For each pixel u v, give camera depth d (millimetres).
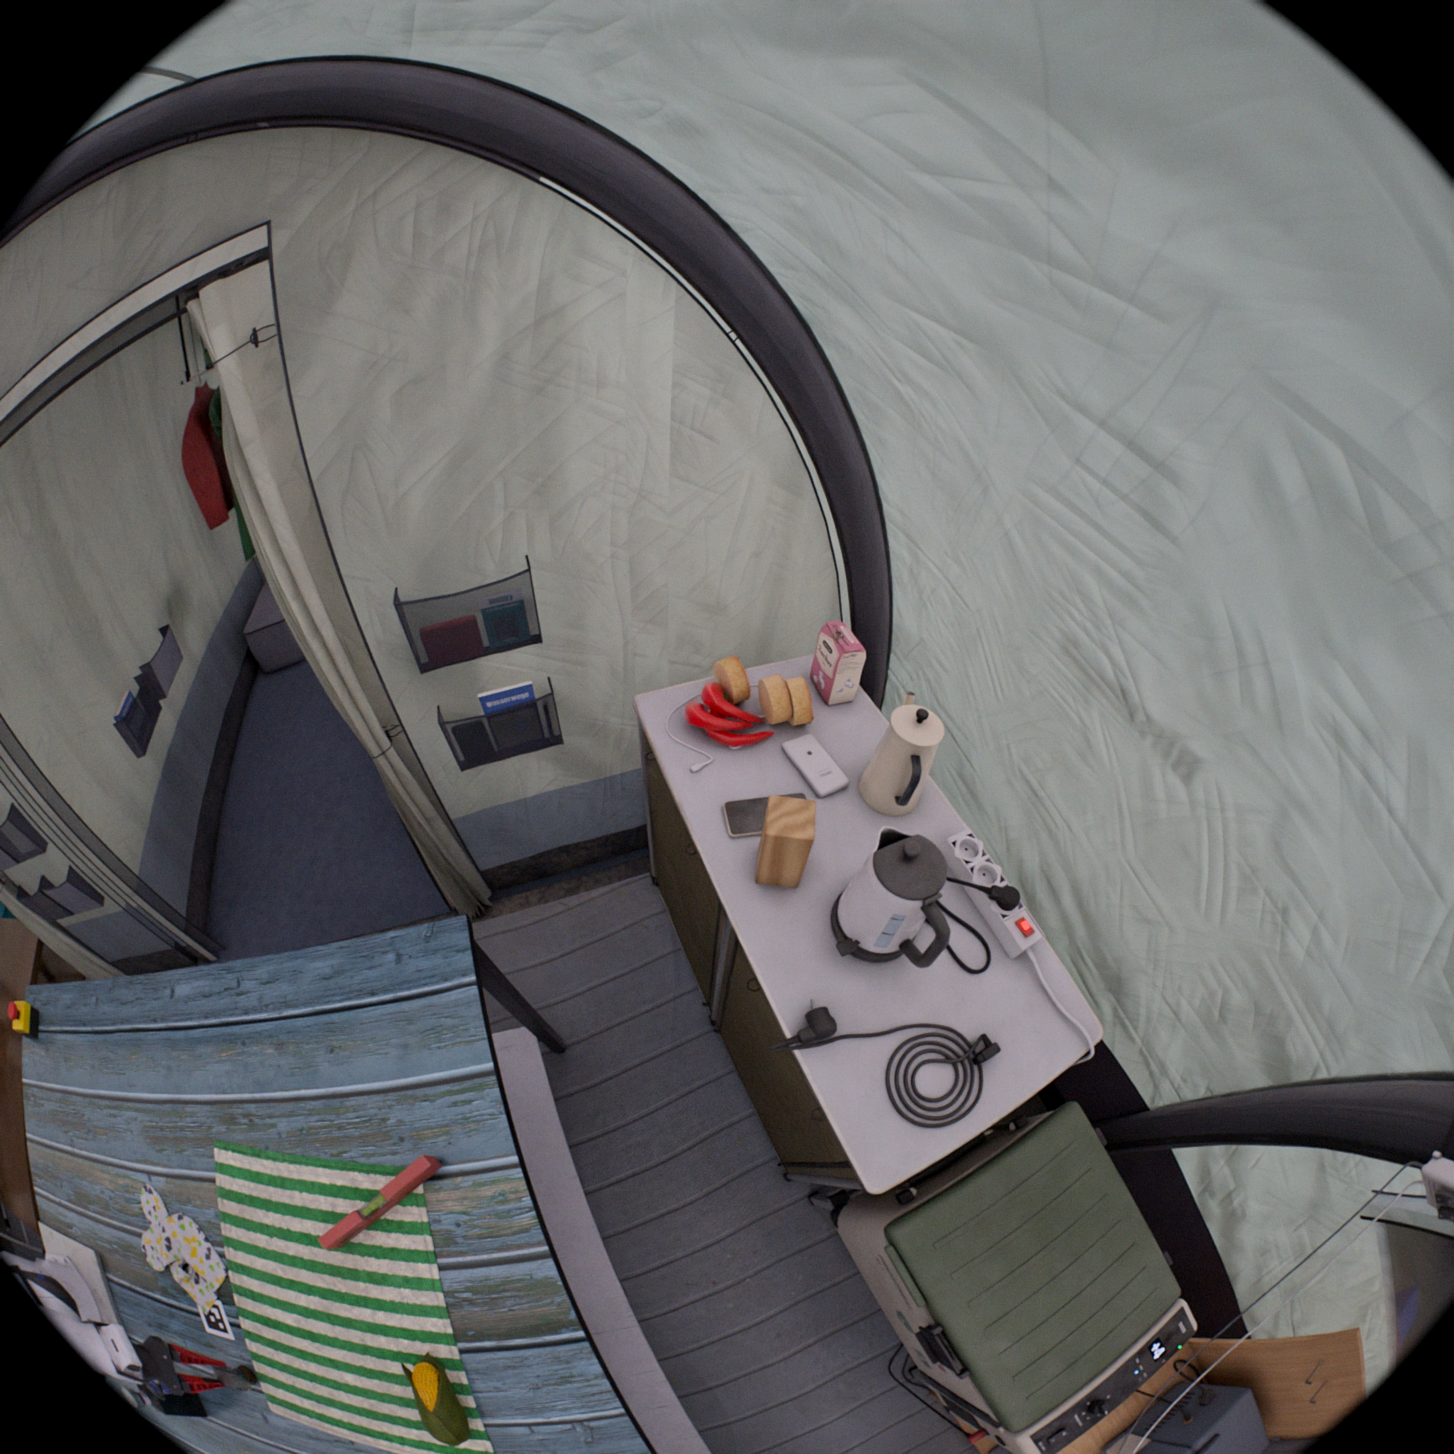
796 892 893
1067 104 100
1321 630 255
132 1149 329
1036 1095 1326
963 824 1007
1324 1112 333
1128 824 783
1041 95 104
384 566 831
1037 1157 658
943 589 1051
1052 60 76
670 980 1537
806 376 809
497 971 898
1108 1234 541
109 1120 336
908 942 778
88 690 892
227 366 424
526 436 799
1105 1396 299
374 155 335
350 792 1829
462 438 750
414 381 639
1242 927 562
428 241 490
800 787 1037
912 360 573
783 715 1081
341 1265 371
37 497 529
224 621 1908
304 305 459
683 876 1223
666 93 275
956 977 805
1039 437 453
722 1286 956
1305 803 370
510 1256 454
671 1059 1380
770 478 1050
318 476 660
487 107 315
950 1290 515
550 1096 1087
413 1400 248
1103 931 954
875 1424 634
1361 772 272
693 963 1475
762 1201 1128
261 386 511
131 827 1040
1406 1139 151
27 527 509
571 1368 353
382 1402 225
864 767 1082
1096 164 128
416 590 894
